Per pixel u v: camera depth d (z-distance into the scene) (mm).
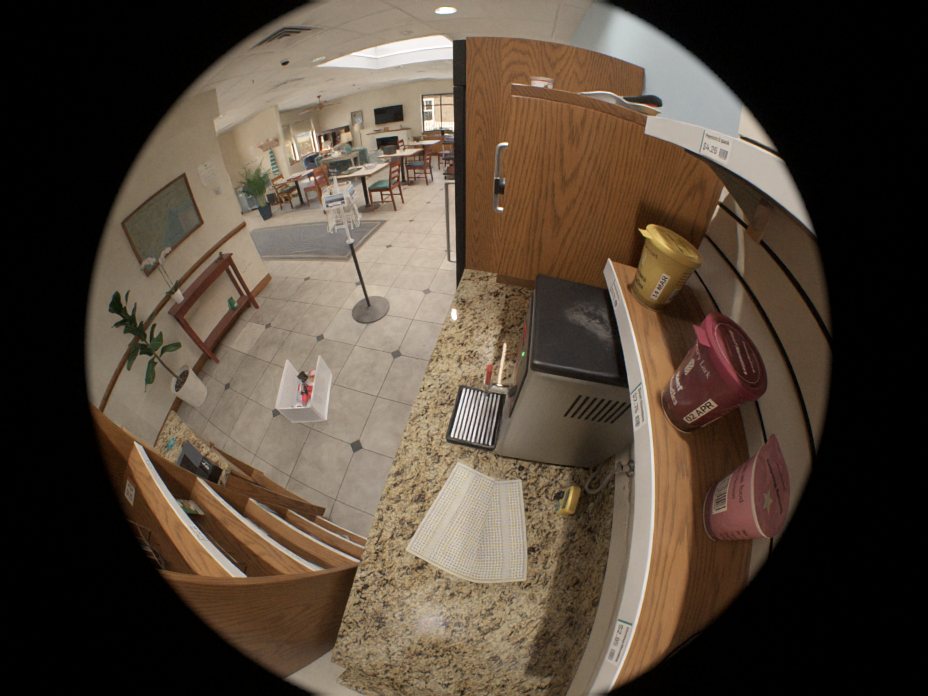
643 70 362
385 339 2202
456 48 504
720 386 146
